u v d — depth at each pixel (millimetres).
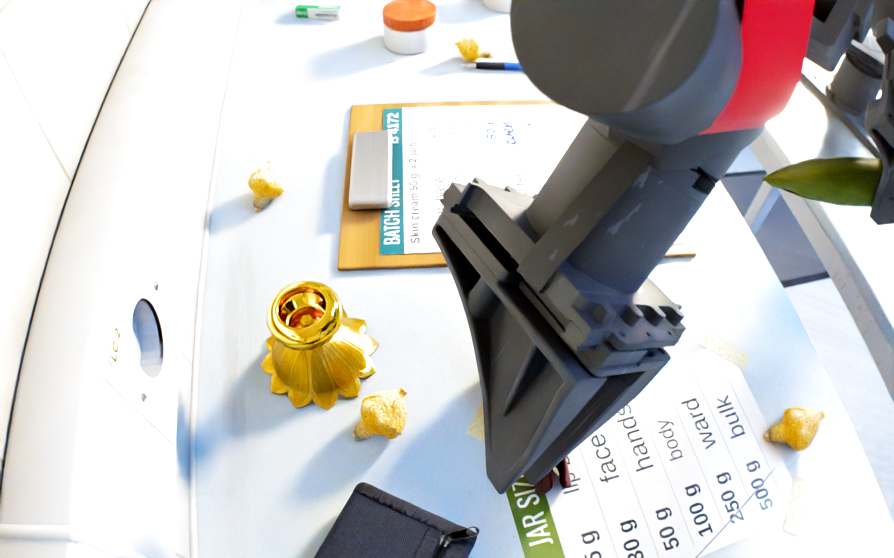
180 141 338
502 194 236
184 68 354
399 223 501
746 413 393
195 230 473
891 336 403
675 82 120
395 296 461
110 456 192
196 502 353
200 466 370
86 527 161
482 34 712
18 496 158
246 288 465
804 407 369
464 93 629
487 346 245
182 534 324
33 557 146
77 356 195
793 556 323
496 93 630
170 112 321
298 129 591
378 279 472
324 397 401
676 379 413
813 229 507
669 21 119
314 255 487
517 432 232
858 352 1416
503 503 360
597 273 208
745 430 385
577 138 214
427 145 565
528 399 229
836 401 395
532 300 220
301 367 394
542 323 214
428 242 488
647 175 191
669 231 203
